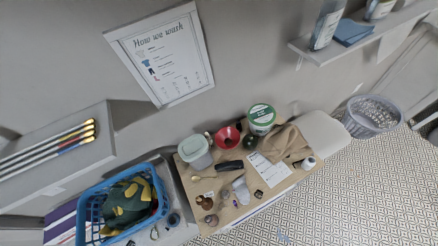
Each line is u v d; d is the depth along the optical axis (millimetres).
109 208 762
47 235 732
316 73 1078
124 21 432
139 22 432
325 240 1364
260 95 969
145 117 698
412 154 1623
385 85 1741
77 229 661
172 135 868
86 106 550
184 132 896
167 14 447
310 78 1090
